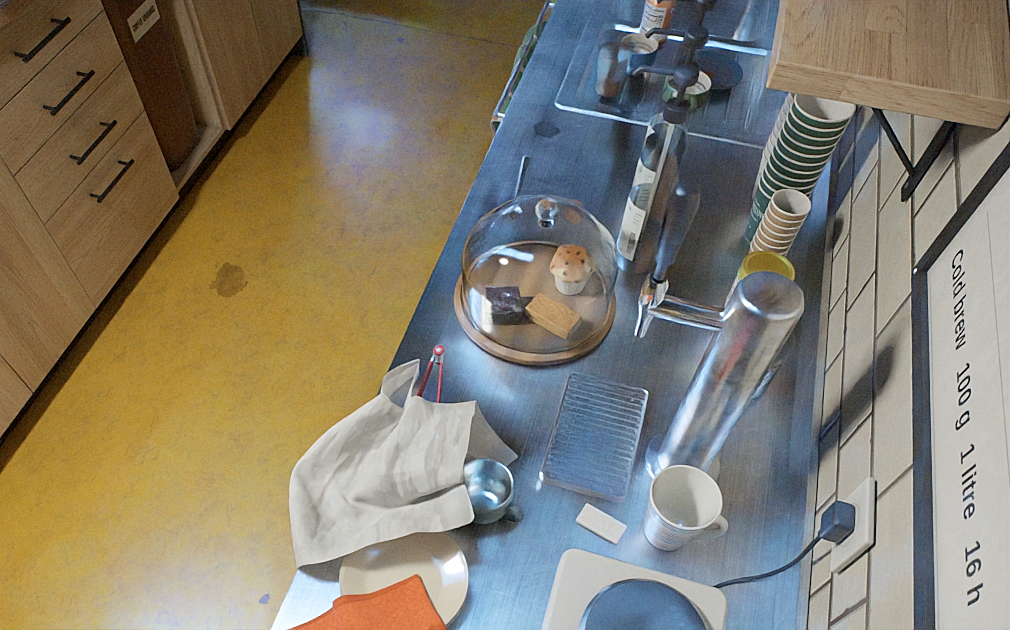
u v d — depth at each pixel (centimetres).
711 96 153.1
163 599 192.4
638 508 103.4
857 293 101.3
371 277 250.8
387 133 290.6
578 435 109.0
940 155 85.3
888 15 77.0
